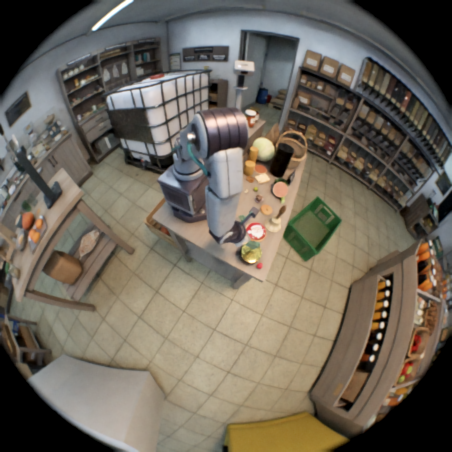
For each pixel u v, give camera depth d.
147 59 1.684
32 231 0.422
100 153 2.110
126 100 1.086
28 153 0.822
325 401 0.408
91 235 1.117
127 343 0.908
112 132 2.279
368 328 0.646
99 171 1.987
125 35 0.925
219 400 0.694
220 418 0.560
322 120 1.888
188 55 1.962
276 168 0.845
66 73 0.627
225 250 0.651
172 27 1.348
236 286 1.139
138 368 0.792
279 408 0.602
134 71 1.655
